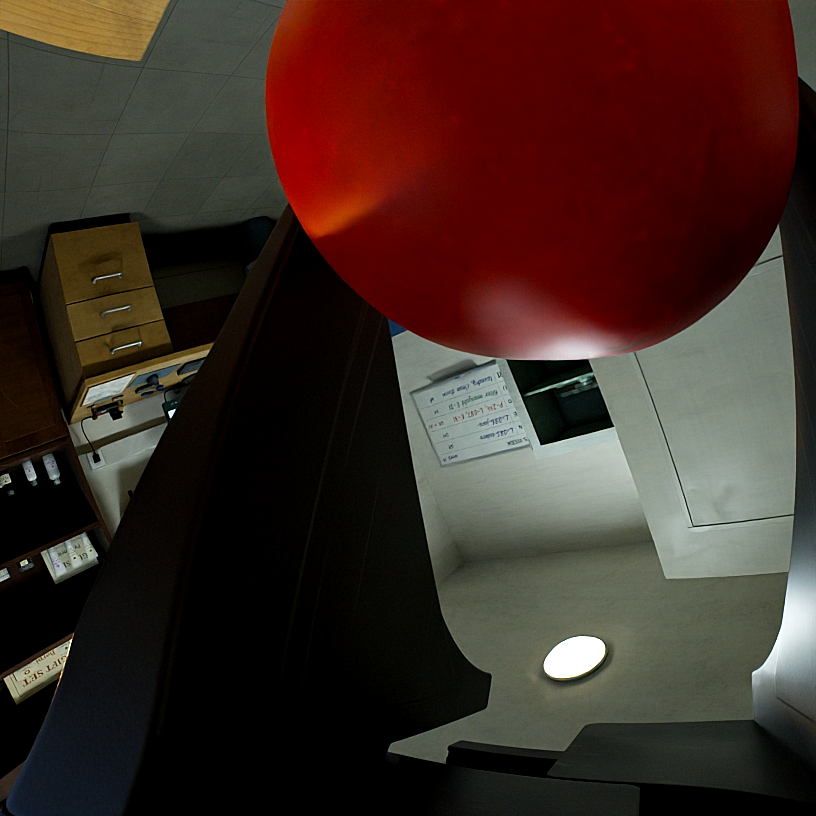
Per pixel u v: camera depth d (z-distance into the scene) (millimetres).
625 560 2836
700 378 1154
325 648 56
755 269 978
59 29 224
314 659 54
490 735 1765
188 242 2528
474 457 3513
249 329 51
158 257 2496
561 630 2397
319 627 56
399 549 75
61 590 1723
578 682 1918
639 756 68
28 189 1315
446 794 51
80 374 1604
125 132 1359
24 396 1604
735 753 65
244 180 2184
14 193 1293
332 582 59
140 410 2352
